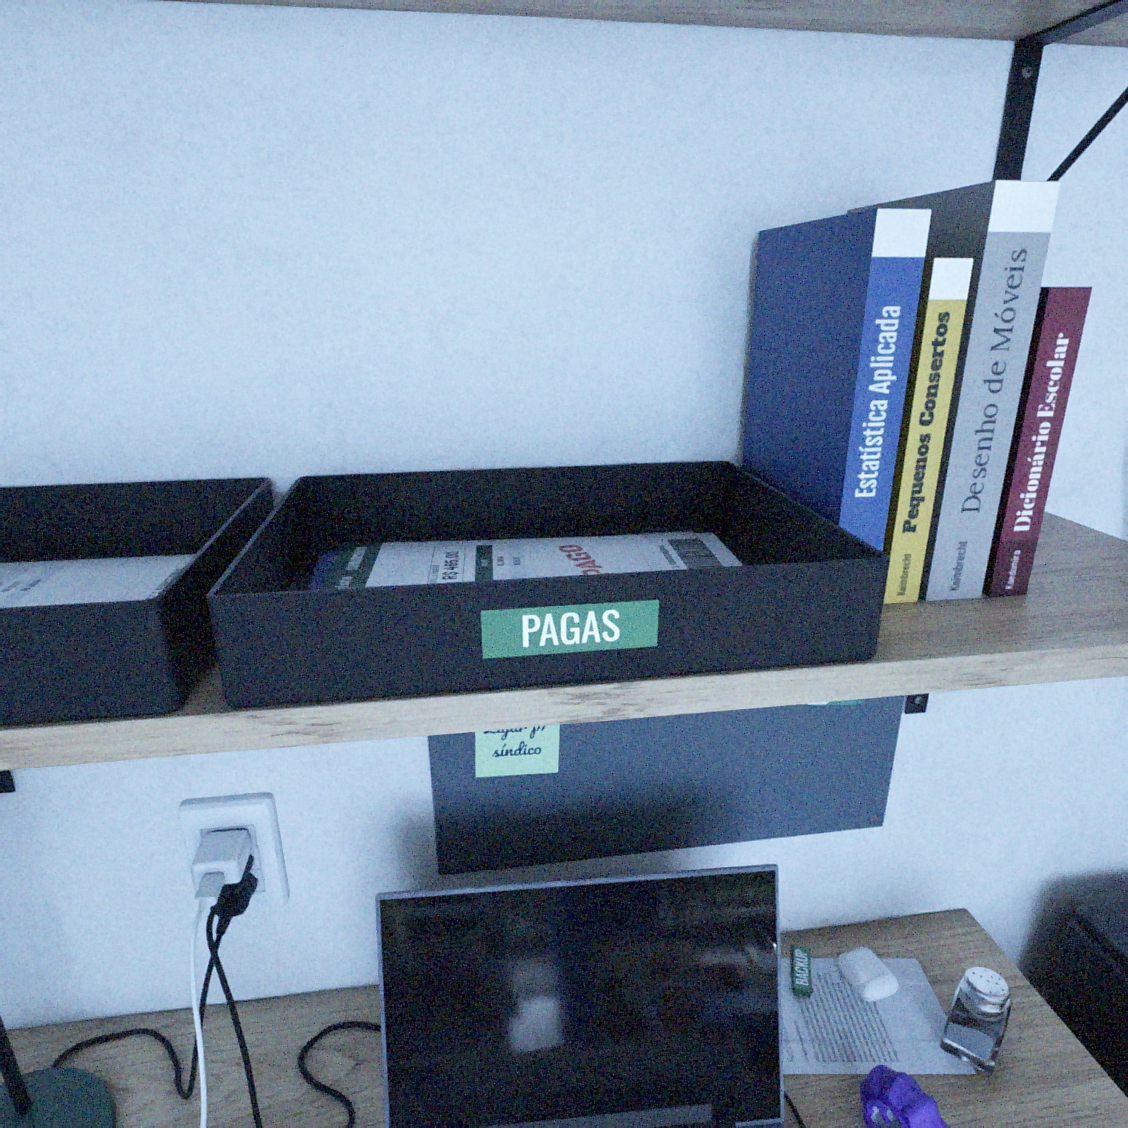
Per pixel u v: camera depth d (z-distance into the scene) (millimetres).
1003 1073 678
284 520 513
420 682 381
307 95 509
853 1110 649
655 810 738
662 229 571
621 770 716
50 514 562
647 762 718
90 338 538
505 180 544
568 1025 605
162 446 569
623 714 402
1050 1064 686
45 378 542
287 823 694
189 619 388
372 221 540
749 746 729
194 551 586
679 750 719
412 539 610
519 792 707
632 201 561
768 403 564
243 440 577
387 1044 592
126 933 708
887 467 462
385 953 590
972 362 447
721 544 595
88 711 360
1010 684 434
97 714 361
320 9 494
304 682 372
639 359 601
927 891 846
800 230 499
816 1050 700
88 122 496
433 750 679
